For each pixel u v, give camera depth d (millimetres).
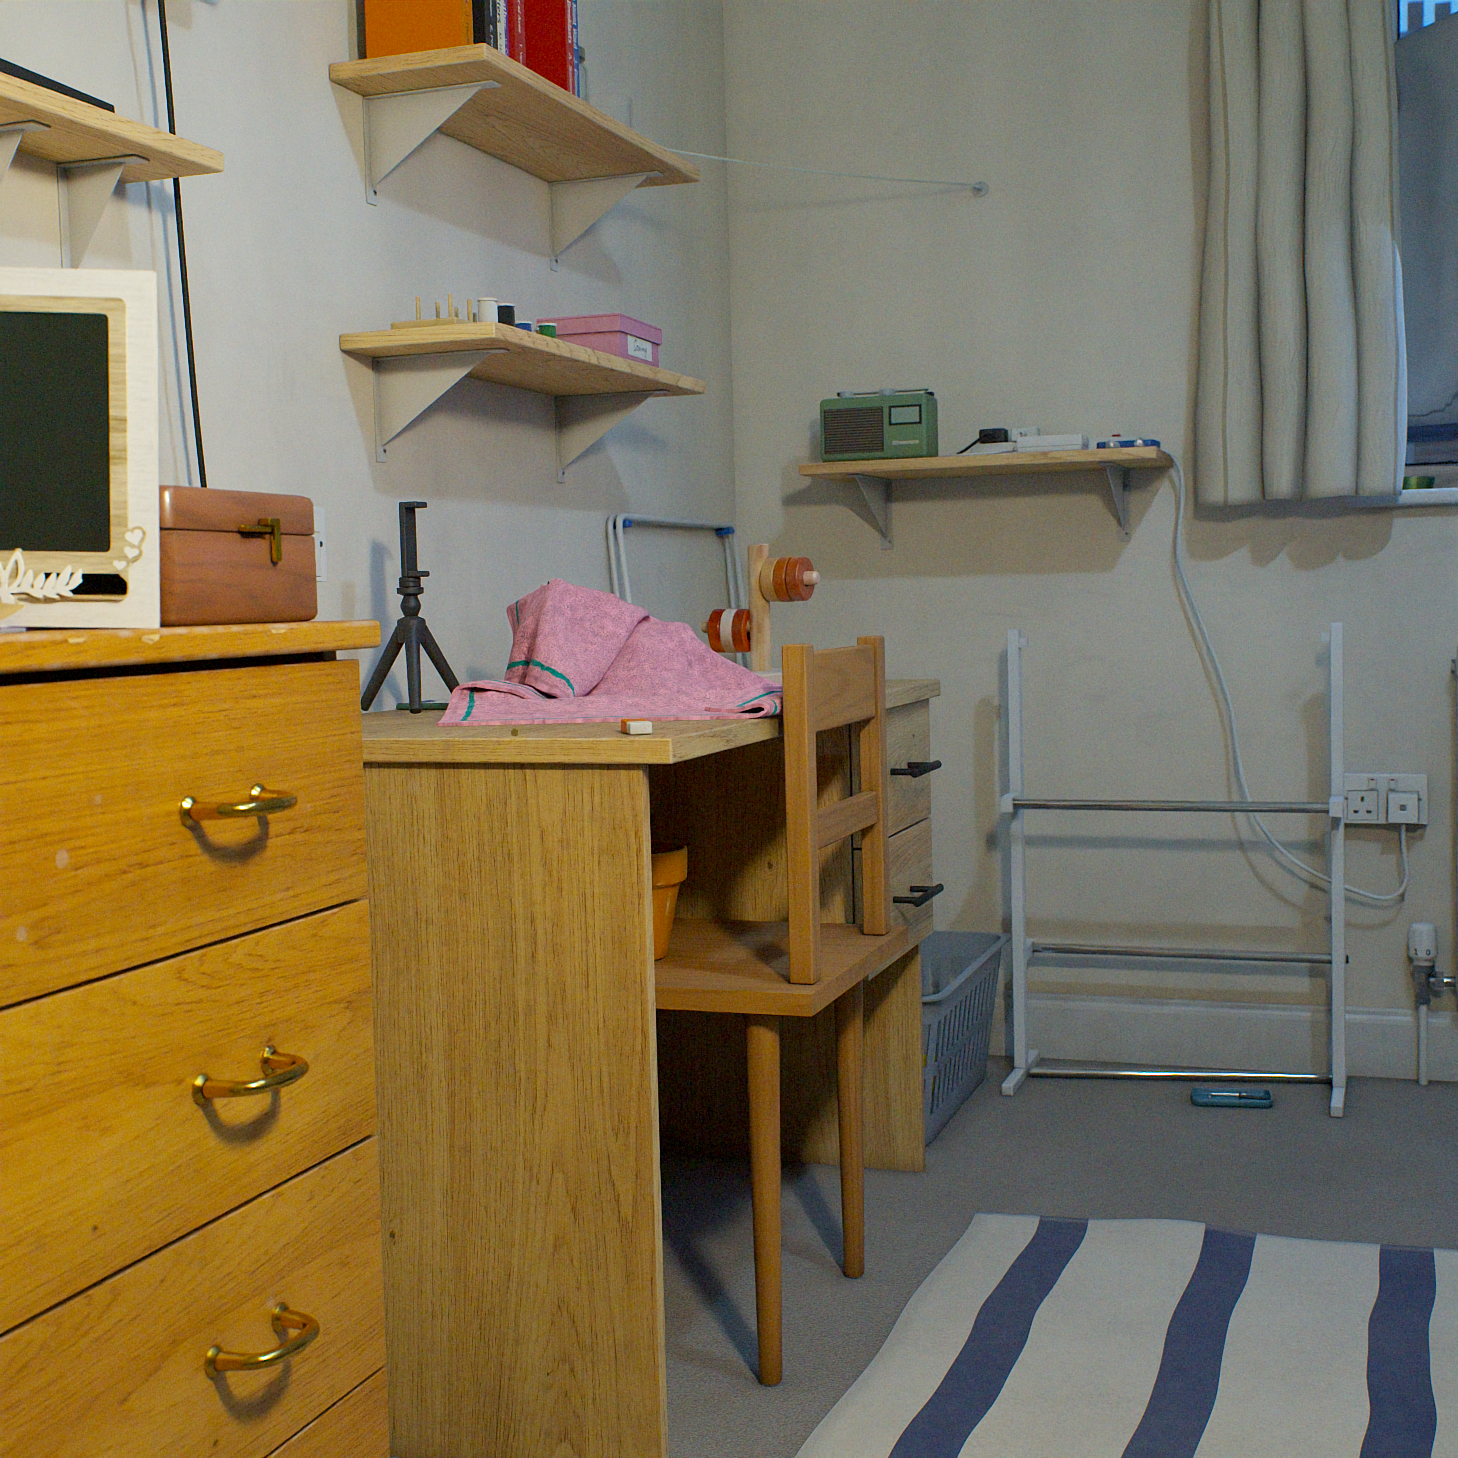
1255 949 3378
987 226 3446
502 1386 1886
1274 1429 1934
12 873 1091
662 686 2237
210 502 1307
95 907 1160
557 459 2870
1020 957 3339
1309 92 3119
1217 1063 3400
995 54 3420
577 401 2864
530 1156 1857
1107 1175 2796
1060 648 3456
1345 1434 1918
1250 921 3378
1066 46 3377
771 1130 2058
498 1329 1883
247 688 1314
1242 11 3132
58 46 1807
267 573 1377
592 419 2858
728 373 3608
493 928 1853
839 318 3551
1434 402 3232
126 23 1904
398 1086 1902
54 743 1125
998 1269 2399
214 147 2045
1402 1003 3301
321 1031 1403
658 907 2186
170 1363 1230
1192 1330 2196
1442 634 3236
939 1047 2951
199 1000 1260
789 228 3571
